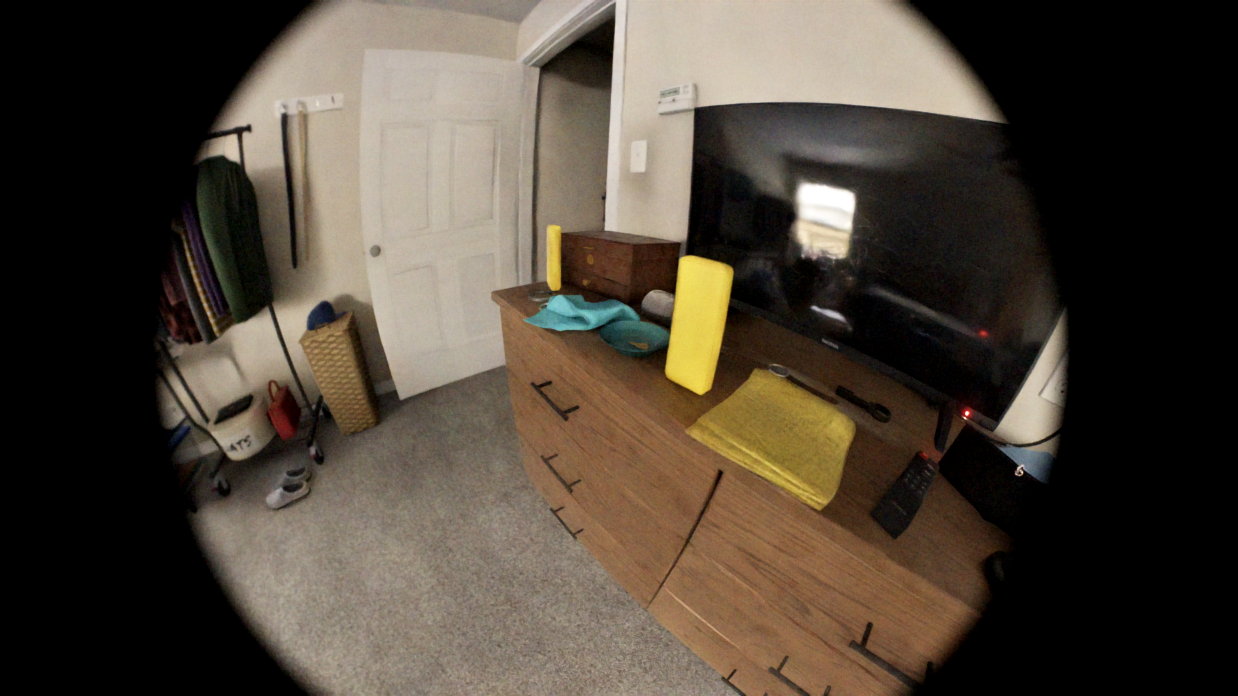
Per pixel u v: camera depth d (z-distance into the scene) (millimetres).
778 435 295
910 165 228
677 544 421
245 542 457
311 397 1209
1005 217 139
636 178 870
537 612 664
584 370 466
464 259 1541
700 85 570
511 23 1049
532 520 998
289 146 671
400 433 1300
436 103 1007
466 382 1794
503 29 1049
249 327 818
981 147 134
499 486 1126
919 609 115
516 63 1141
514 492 1110
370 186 992
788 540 250
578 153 1844
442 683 386
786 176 405
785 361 478
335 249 1091
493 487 1116
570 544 920
